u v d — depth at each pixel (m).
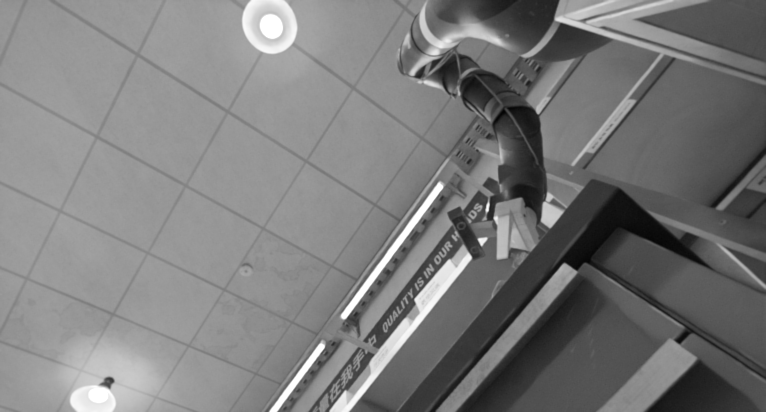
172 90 2.321
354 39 2.373
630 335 0.331
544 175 0.715
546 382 0.377
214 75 2.327
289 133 2.512
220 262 2.749
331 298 2.985
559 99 1.185
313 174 2.629
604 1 0.289
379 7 2.332
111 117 2.323
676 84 0.863
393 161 2.680
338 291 2.973
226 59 2.307
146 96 2.311
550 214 1.553
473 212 2.086
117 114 2.322
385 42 2.406
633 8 0.289
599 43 0.620
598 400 0.325
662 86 0.859
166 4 2.165
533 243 0.653
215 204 2.600
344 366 2.441
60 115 2.278
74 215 2.488
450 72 0.985
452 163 1.580
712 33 0.325
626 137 0.890
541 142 0.714
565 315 0.399
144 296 2.753
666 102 0.874
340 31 2.346
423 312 1.424
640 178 0.934
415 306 2.092
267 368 3.124
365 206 2.765
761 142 0.950
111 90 2.273
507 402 0.403
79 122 2.306
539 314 0.387
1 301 2.613
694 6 0.315
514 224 0.635
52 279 2.612
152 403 3.079
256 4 2.063
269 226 2.710
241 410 3.234
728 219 0.542
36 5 2.079
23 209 2.430
